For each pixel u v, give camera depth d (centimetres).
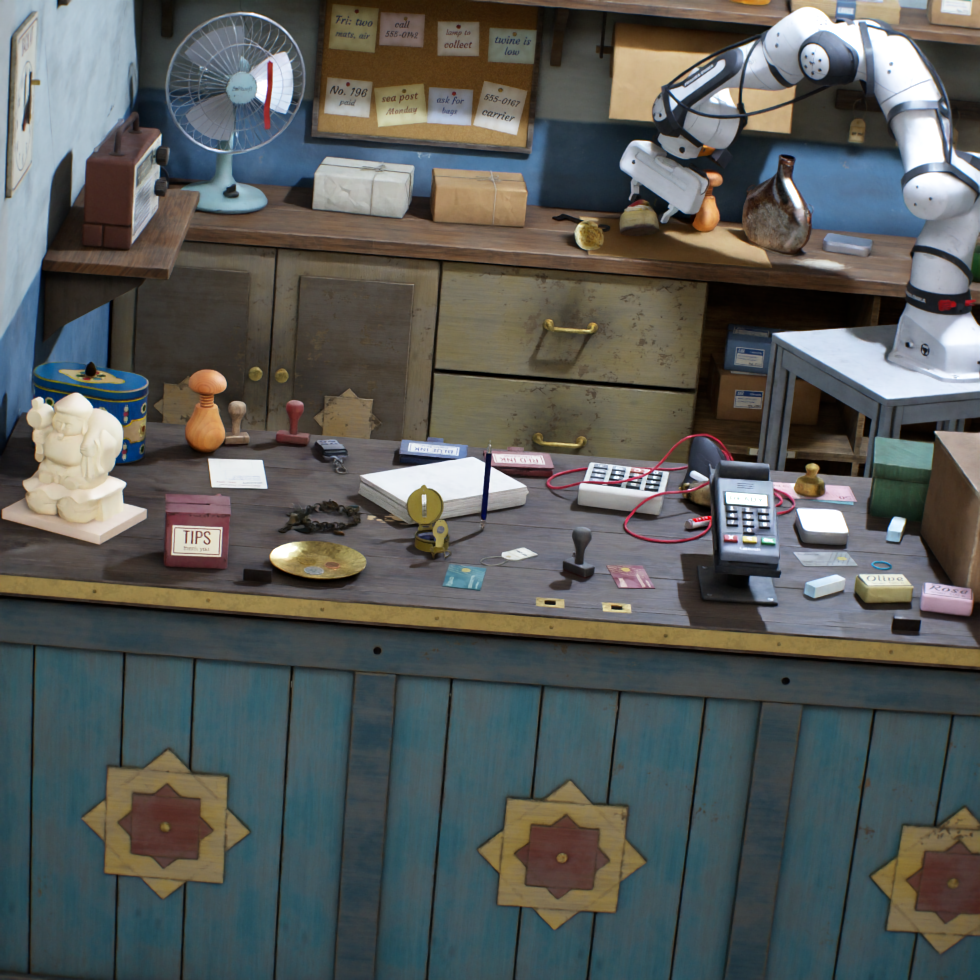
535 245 579.9
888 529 436.9
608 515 437.7
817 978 423.6
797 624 402.8
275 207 591.7
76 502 410.1
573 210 608.8
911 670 404.4
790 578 419.2
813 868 417.1
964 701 406.1
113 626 402.5
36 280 468.5
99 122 537.1
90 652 405.5
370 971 421.7
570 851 415.1
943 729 409.2
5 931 421.4
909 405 513.0
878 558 429.7
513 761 411.2
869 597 411.7
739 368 606.5
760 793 411.2
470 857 416.6
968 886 417.0
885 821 414.4
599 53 587.8
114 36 548.8
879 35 530.8
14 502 422.3
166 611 401.8
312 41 598.7
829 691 405.5
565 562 414.0
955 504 422.7
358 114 603.1
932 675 404.7
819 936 421.1
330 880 418.0
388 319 580.9
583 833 414.0
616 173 608.4
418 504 422.9
